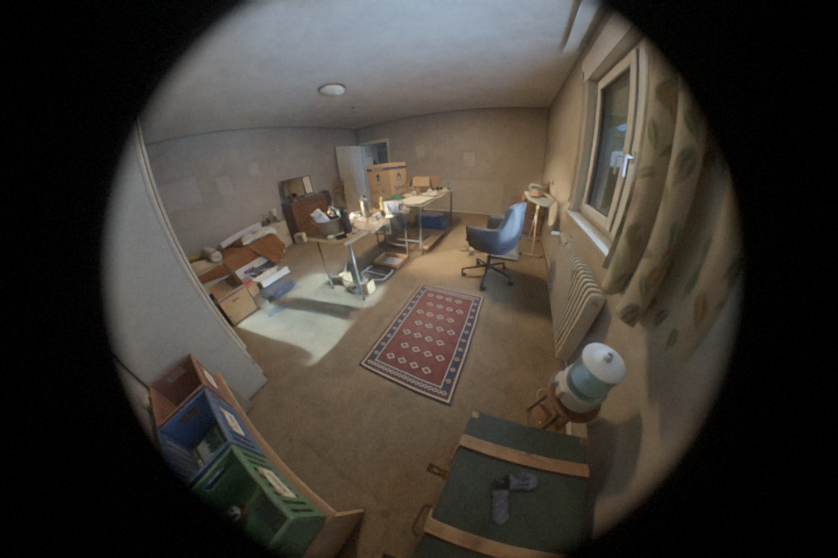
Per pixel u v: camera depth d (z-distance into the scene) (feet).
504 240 5.606
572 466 1.309
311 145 12.799
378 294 6.942
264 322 5.679
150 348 1.575
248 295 5.891
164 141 4.524
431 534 0.999
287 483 1.321
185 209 6.484
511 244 5.832
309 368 4.272
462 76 6.567
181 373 2.032
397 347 4.869
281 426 2.936
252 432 1.822
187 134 5.356
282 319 5.837
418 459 2.618
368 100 9.005
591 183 4.591
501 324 5.339
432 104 10.772
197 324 2.390
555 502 1.063
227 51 2.250
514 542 0.830
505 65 5.252
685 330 0.816
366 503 1.956
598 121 3.668
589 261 3.814
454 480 1.456
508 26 3.038
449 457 2.620
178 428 1.191
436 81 7.148
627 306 1.326
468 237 6.352
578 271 3.500
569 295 3.694
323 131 13.335
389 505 1.951
